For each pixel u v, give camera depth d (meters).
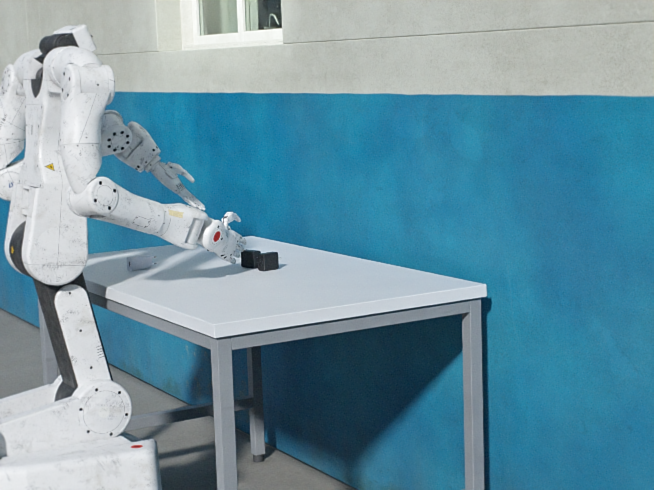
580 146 2.916
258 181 4.313
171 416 4.080
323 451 4.107
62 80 3.007
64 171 3.163
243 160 4.394
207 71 4.570
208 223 3.260
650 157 2.730
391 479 3.766
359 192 3.762
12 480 3.038
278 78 4.120
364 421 3.867
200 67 4.617
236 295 3.138
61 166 3.170
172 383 5.136
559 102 2.963
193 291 3.214
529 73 3.045
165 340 5.155
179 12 4.961
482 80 3.204
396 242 3.617
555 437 3.096
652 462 2.816
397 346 3.666
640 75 2.731
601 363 2.928
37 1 6.110
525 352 3.163
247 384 4.541
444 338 3.459
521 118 3.087
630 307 2.828
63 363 3.287
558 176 2.992
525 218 3.112
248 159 4.360
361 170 3.740
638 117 2.749
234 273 3.469
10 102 3.358
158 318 3.082
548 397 3.104
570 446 3.051
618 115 2.801
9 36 6.547
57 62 3.049
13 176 3.397
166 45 4.949
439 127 3.383
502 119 3.151
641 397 2.826
